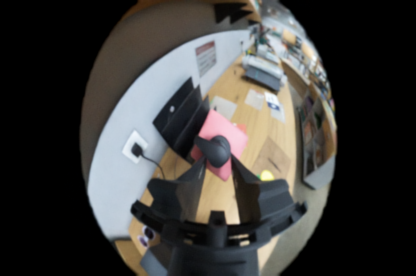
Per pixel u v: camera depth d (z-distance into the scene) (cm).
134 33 10.2
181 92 33.8
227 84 58.8
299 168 93.7
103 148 12.5
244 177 7.2
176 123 31.9
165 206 5.4
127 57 12.8
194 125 36.4
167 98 32.5
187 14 20.5
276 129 37.9
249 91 53.0
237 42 69.7
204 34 34.7
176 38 24.3
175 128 32.3
